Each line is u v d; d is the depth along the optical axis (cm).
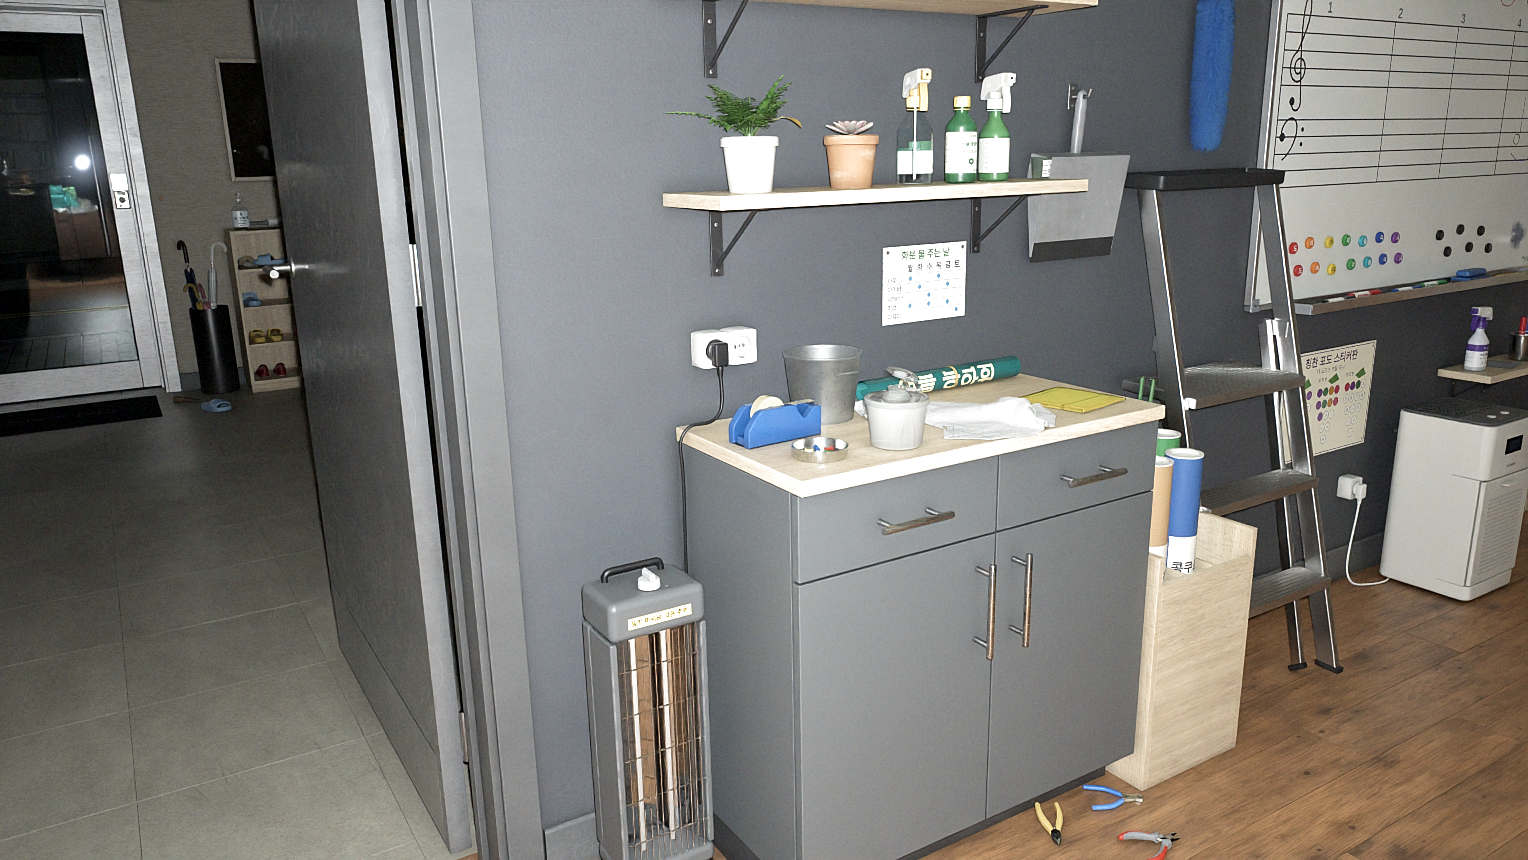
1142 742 213.7
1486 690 252.0
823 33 188.7
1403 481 307.6
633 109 173.0
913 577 172.3
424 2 153.0
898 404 166.9
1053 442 181.6
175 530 381.5
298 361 642.8
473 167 160.3
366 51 164.0
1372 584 312.5
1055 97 220.7
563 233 171.1
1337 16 261.5
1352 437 306.9
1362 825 203.6
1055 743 200.4
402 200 171.2
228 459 471.1
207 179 600.1
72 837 208.4
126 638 295.4
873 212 202.3
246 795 221.0
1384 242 292.7
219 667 277.3
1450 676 258.9
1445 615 291.9
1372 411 310.8
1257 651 273.7
